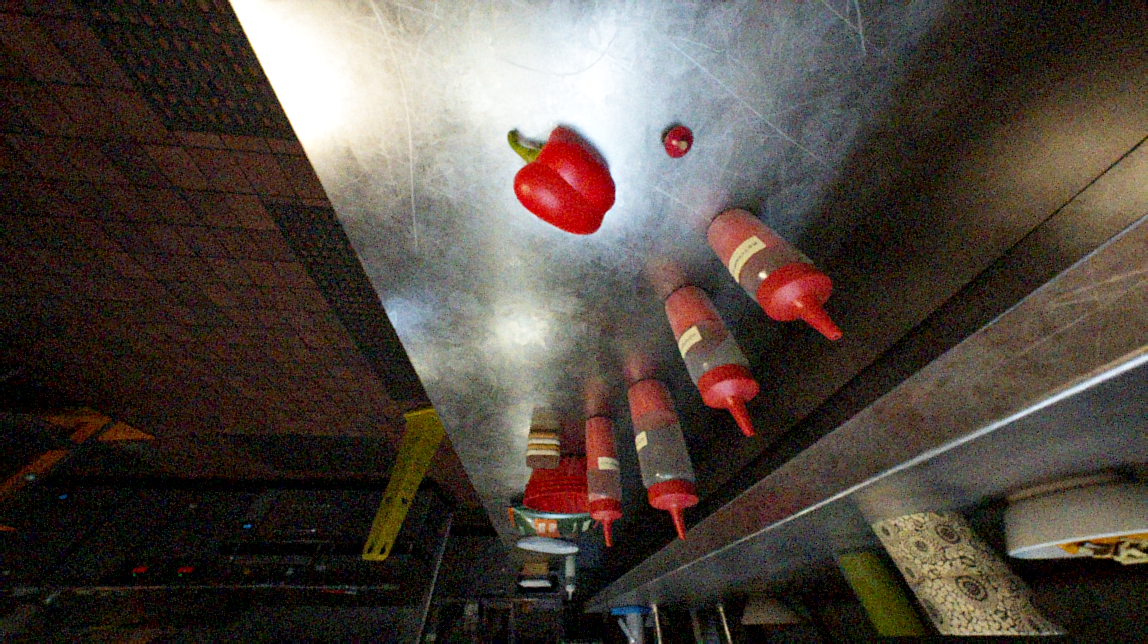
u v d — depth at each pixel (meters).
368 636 2.897
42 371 1.882
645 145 0.256
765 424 0.612
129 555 2.632
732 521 0.378
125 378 1.943
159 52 0.855
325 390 2.065
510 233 0.312
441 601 4.069
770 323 0.408
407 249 0.323
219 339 1.696
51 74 0.890
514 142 0.233
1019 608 0.220
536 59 0.217
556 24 0.204
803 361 0.468
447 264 0.337
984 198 0.291
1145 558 0.197
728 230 0.276
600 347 0.439
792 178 0.276
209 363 1.845
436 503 3.286
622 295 0.371
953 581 0.242
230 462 2.909
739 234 0.262
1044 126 0.249
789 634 4.559
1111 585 1.160
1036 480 0.215
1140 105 0.240
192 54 0.858
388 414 2.299
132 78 0.894
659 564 0.621
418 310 0.385
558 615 4.520
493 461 0.731
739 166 0.269
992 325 0.159
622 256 0.332
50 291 1.448
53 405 2.160
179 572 2.572
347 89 0.228
